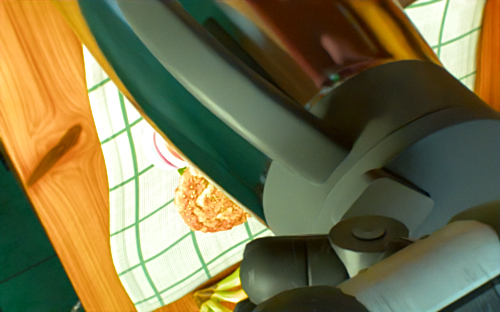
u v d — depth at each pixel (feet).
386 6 1.237
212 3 1.235
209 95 1.027
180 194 2.290
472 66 2.600
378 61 1.141
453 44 2.504
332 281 0.746
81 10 1.467
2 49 1.824
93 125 2.056
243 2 1.215
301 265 0.748
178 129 1.294
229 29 1.209
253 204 1.221
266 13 1.197
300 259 0.750
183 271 2.518
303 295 0.517
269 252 0.757
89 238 2.266
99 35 1.425
